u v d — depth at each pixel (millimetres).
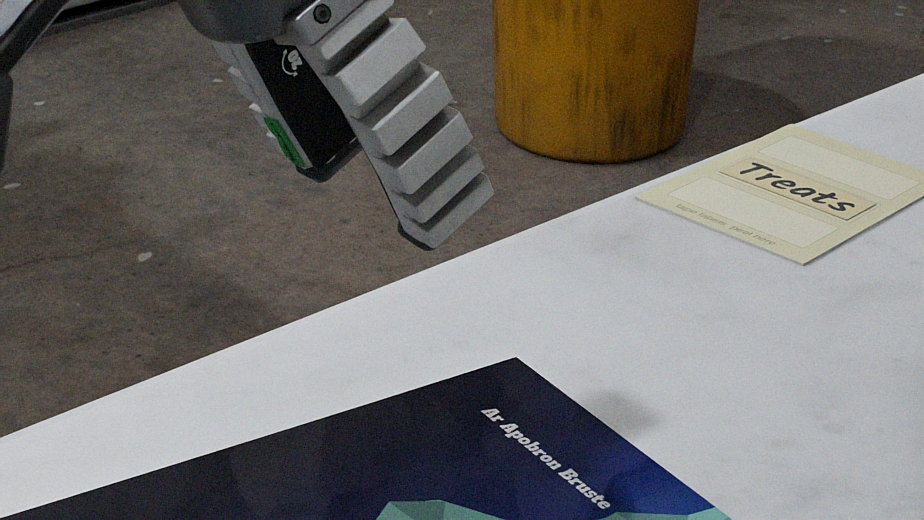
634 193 828
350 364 691
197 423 653
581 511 608
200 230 2451
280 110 513
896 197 827
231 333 2209
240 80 514
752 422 659
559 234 790
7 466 625
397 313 726
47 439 641
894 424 659
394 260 2384
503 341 708
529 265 764
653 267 765
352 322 720
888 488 623
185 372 684
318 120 521
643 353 702
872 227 802
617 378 685
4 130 409
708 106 2861
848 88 2942
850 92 2927
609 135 2628
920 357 702
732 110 2849
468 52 3047
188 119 2782
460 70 2975
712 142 2738
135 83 2908
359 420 655
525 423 655
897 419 662
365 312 727
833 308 736
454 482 622
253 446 639
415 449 639
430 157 471
